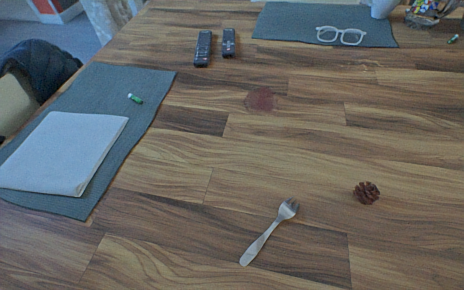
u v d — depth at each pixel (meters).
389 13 0.712
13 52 0.592
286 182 0.396
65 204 0.390
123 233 0.357
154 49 0.696
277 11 0.805
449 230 0.333
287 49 0.654
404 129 0.453
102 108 0.539
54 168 0.435
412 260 0.313
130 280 0.317
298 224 0.351
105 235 0.357
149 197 0.393
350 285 0.299
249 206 0.373
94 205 0.386
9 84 0.594
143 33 0.764
